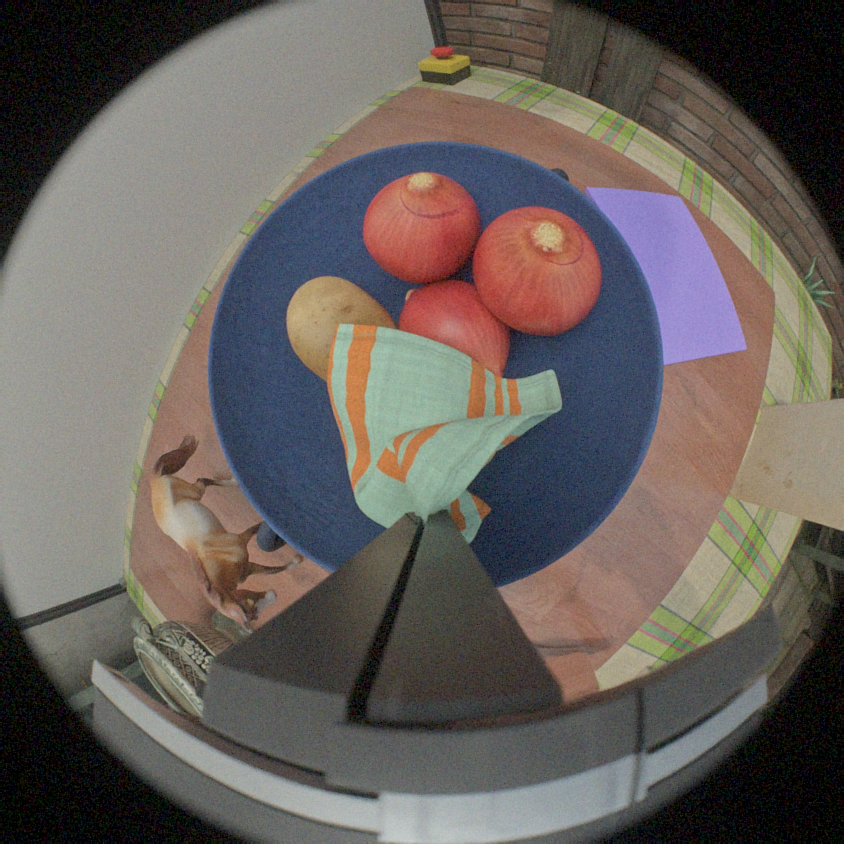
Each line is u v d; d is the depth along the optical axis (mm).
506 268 122
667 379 251
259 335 186
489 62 427
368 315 160
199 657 211
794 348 197
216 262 345
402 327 183
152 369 342
